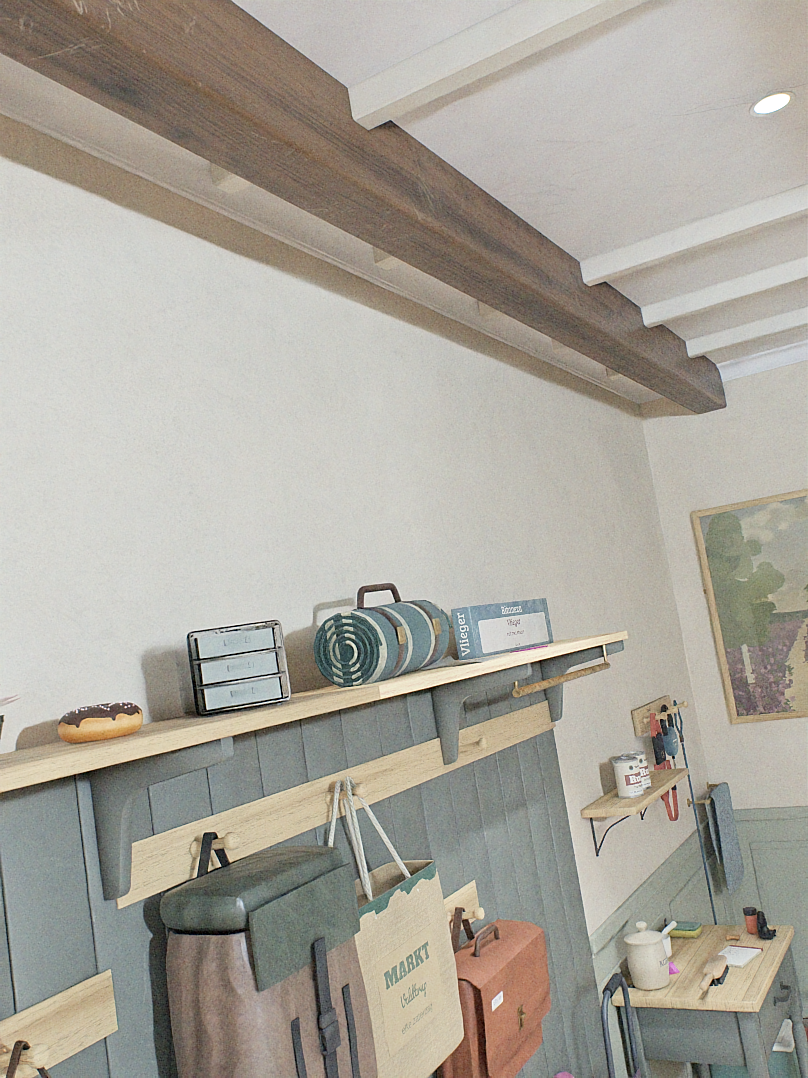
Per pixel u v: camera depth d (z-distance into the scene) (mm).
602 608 3381
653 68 1753
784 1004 2910
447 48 1567
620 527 3736
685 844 3630
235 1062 1267
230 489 1768
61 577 1403
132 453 1573
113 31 1167
